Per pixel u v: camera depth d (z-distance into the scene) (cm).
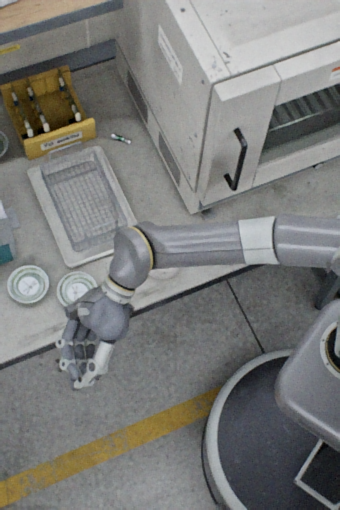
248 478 237.0
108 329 144.3
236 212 202.2
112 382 274.1
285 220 129.2
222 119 154.9
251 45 154.1
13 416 267.8
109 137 209.7
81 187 202.6
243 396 247.2
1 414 267.9
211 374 277.0
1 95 213.5
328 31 156.3
